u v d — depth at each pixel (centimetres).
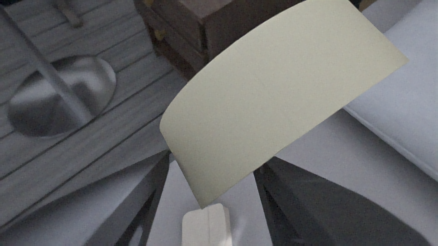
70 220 7.3
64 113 114.0
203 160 11.0
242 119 10.0
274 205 11.3
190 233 38.0
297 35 10.5
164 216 40.5
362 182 42.5
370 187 42.0
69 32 142.9
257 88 10.0
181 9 73.2
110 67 127.4
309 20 10.9
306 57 10.2
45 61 105.9
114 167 101.0
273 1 83.6
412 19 48.6
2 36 142.3
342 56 10.3
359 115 42.2
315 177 9.9
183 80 122.8
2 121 114.1
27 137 109.5
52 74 110.0
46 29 144.6
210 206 38.7
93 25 145.6
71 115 113.4
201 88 10.8
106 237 7.5
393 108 39.1
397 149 41.2
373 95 40.5
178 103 11.5
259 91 10.0
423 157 37.9
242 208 40.7
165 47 123.5
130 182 9.6
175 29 87.5
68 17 145.2
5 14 89.6
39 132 109.6
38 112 114.8
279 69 10.0
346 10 12.1
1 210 95.0
